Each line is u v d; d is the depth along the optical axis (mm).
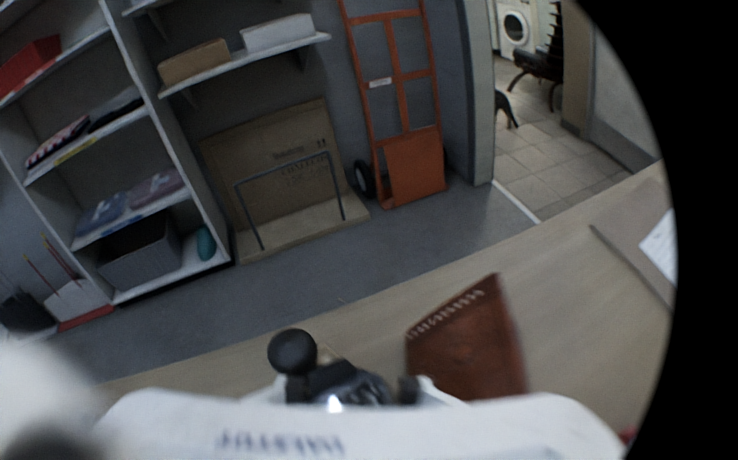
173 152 1175
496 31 2741
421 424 111
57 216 1292
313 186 1658
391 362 257
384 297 302
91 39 829
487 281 203
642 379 152
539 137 1705
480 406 115
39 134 1219
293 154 1552
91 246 1529
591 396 171
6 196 1352
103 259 1561
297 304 1369
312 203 1708
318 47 1298
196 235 1630
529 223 1286
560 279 249
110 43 1072
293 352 215
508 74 2539
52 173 1314
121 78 1189
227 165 1527
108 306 1677
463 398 177
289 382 172
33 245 1582
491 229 1335
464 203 1492
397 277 1319
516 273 272
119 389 307
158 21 1036
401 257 1383
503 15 2462
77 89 1154
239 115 1444
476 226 1373
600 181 1300
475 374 178
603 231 257
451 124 1529
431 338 227
